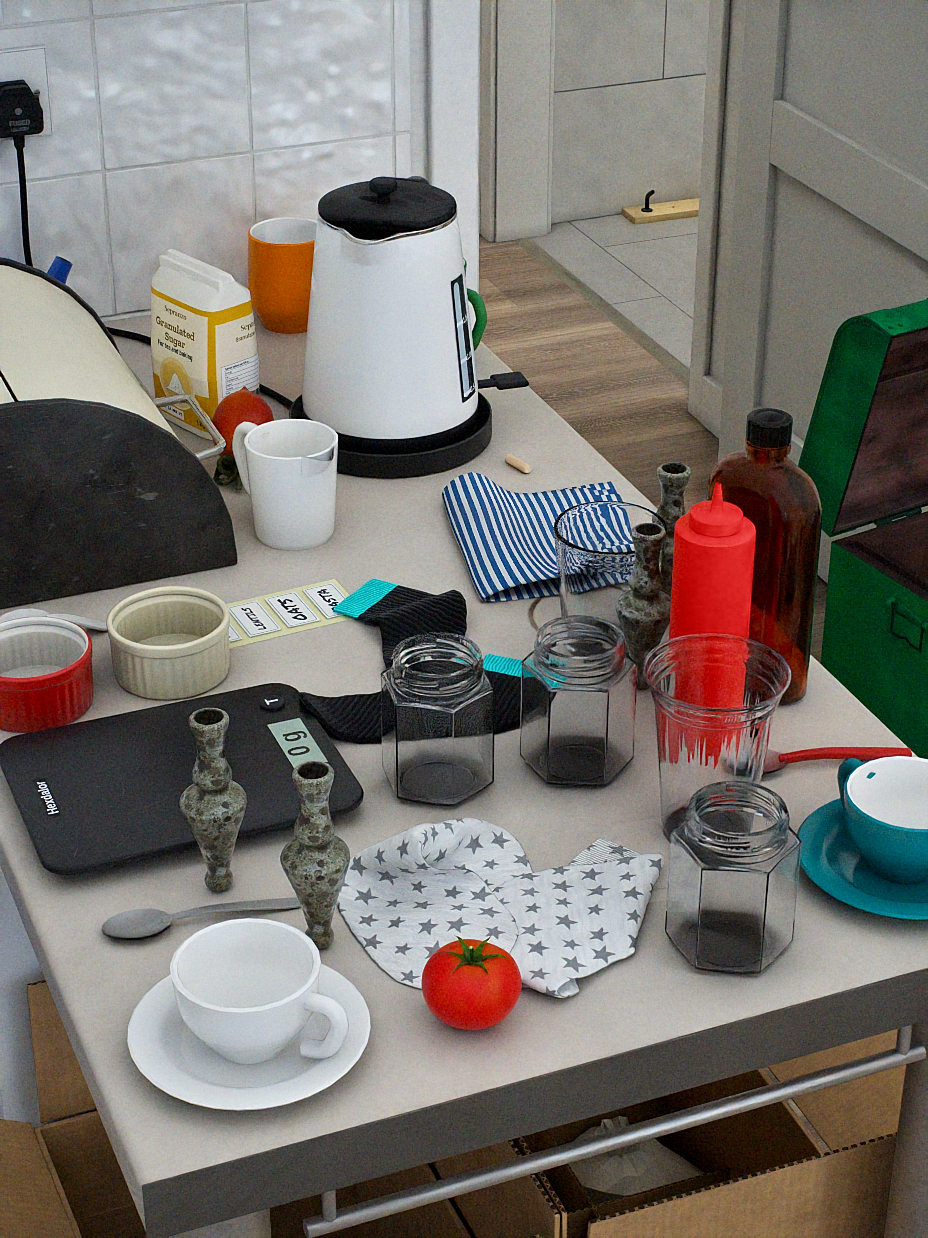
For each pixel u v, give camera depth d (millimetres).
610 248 4994
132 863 1505
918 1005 1421
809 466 2717
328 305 1959
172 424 2087
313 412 2012
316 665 1721
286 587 1825
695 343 4180
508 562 1817
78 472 1763
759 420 1594
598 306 4702
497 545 1837
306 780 1357
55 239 2241
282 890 1479
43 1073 1820
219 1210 1276
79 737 1602
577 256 4953
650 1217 1578
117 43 2174
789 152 3535
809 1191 1628
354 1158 1297
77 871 1471
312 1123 1291
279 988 1358
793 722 1653
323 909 1403
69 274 2263
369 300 1933
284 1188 1287
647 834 1533
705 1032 1359
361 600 1797
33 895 1475
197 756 1428
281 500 1852
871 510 2748
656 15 4981
